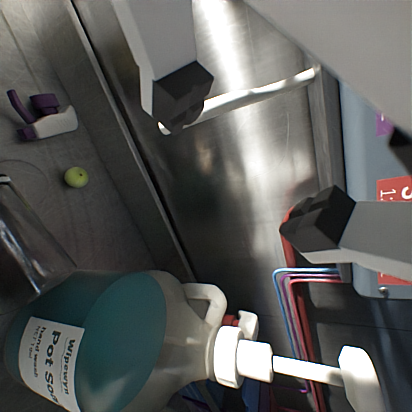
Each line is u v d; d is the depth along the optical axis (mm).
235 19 255
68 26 309
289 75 262
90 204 375
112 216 415
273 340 529
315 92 203
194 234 452
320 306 422
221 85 295
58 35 321
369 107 154
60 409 284
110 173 421
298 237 59
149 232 465
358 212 54
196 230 444
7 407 238
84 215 361
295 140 295
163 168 398
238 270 456
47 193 312
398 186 171
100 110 359
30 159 299
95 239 373
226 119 315
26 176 291
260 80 276
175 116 59
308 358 466
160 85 53
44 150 318
